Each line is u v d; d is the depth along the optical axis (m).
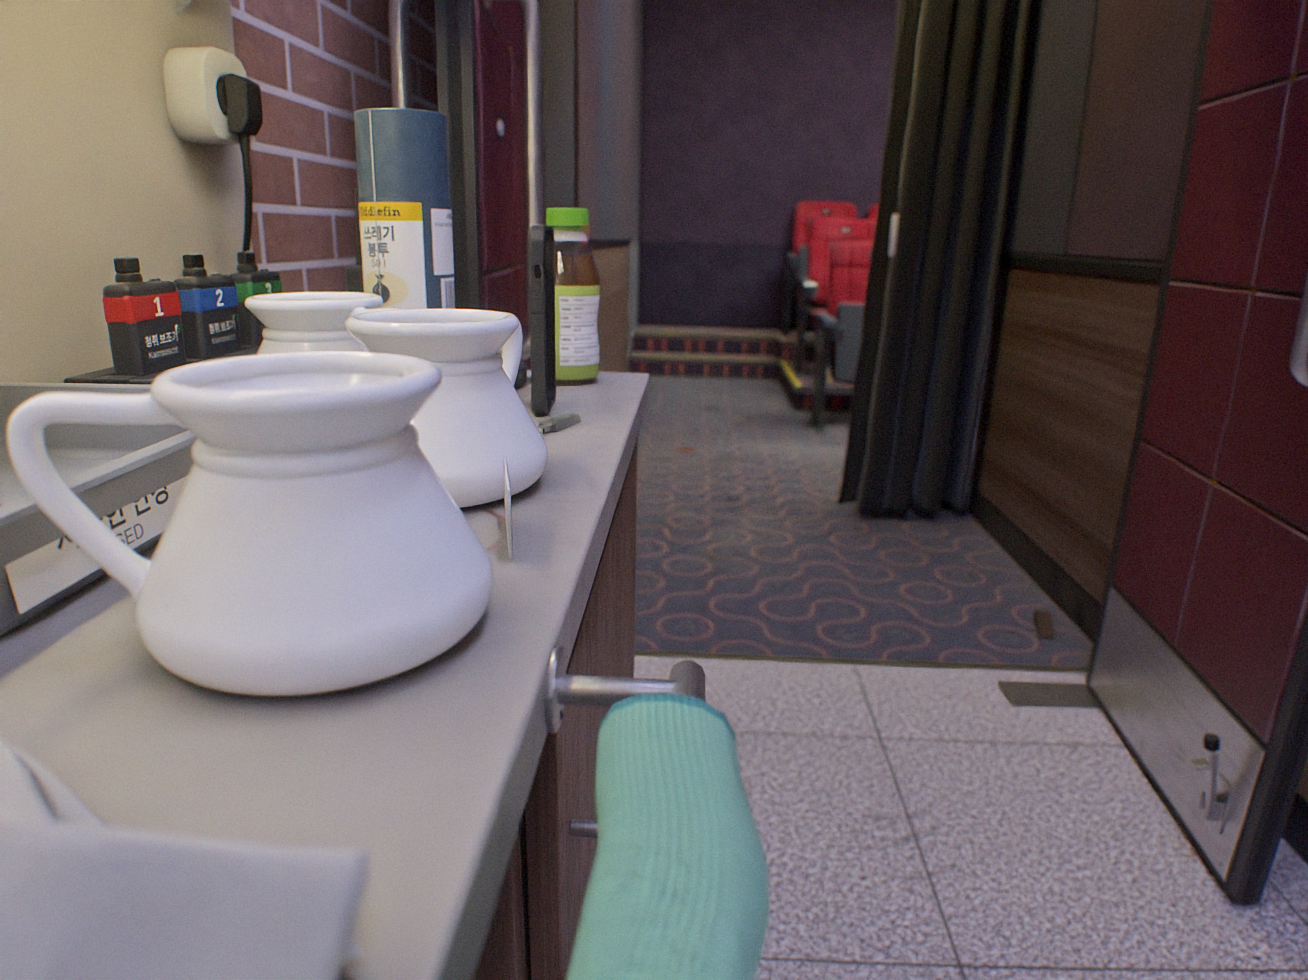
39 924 0.131
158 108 0.717
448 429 0.436
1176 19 1.883
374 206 0.659
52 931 0.132
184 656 0.253
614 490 0.533
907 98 2.877
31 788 0.186
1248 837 1.300
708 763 0.239
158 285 0.586
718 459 4.056
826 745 1.779
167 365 0.599
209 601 0.253
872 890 1.375
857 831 1.516
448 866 0.196
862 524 3.175
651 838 0.205
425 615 0.273
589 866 0.571
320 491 0.262
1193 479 1.553
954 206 2.938
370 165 0.651
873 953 1.248
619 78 4.603
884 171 2.926
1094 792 1.629
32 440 0.258
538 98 1.099
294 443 0.257
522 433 0.466
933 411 3.105
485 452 0.442
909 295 2.949
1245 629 1.349
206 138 0.755
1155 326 1.757
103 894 0.137
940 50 2.715
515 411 0.468
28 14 0.563
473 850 0.202
